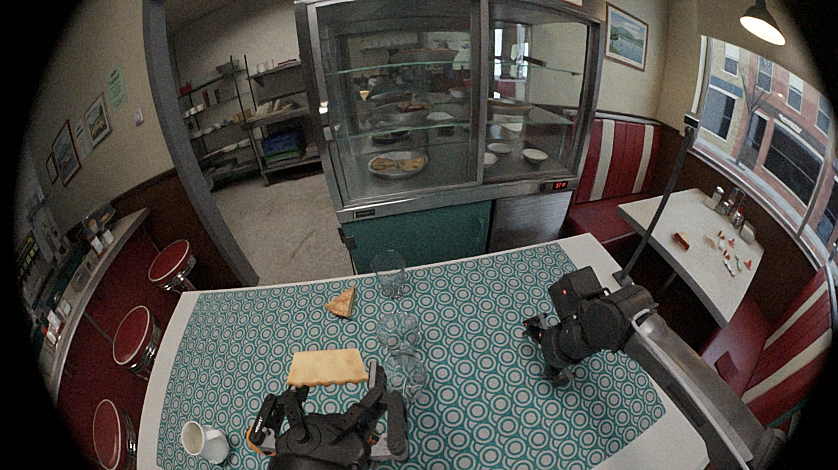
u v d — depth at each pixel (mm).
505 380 475
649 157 1405
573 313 285
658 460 214
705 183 1043
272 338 558
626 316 190
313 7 403
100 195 676
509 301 651
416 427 402
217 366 457
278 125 3082
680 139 1190
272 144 2770
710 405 73
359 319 623
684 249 678
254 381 449
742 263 534
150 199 908
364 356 537
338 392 459
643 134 1302
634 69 1112
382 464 334
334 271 1722
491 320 607
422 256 964
